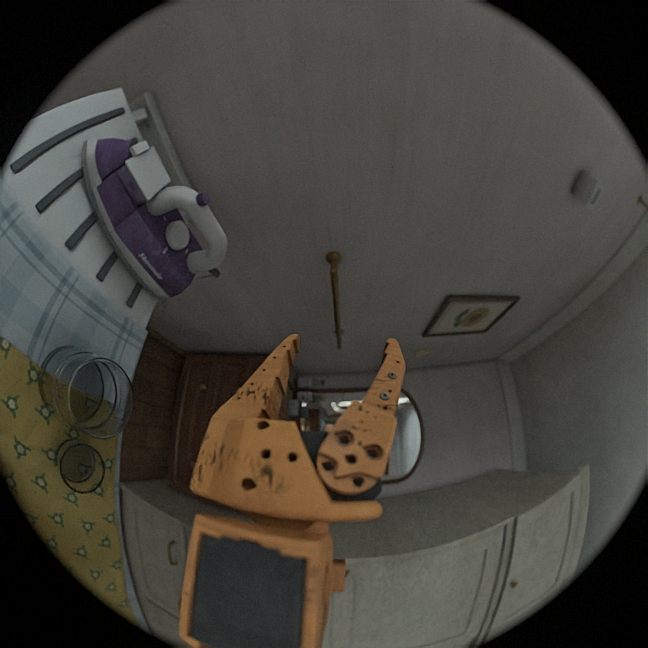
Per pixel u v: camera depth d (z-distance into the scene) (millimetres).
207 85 138
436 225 397
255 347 1030
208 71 116
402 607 195
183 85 122
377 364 1262
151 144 185
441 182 304
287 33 83
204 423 878
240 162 281
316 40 98
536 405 848
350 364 1252
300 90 176
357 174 313
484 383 1237
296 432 58
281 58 123
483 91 120
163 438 878
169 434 939
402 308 705
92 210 110
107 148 76
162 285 224
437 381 1308
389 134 239
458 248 448
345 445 54
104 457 104
